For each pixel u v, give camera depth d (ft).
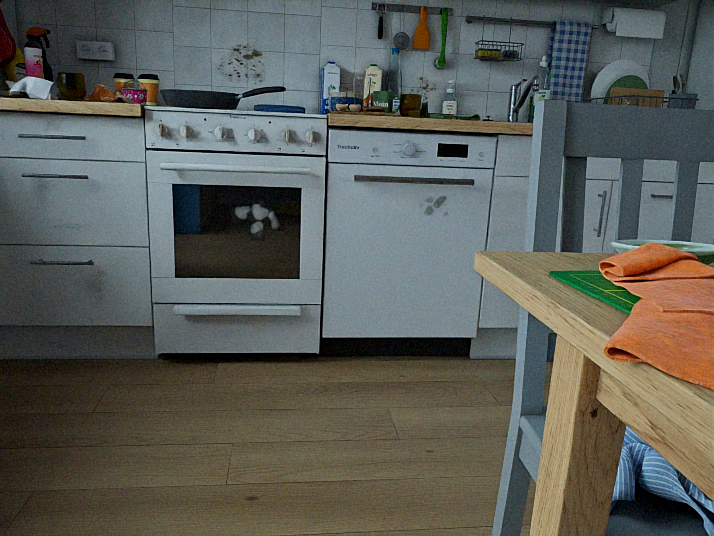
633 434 2.379
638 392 1.071
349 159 6.516
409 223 6.796
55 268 6.463
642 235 7.168
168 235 6.460
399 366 7.178
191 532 4.121
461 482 4.858
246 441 5.330
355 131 6.451
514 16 8.213
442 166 6.677
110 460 4.940
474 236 6.933
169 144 6.250
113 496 4.472
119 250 6.500
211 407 5.932
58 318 6.604
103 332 6.922
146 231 6.484
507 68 8.379
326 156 6.666
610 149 2.816
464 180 6.553
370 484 4.773
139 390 6.228
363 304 6.974
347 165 6.543
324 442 5.374
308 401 6.158
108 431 5.390
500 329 7.483
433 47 8.182
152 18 7.658
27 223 6.309
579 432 1.786
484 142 6.655
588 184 6.919
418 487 4.762
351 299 6.940
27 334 6.818
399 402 6.232
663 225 7.169
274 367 6.976
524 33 8.287
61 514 4.244
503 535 3.138
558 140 2.720
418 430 5.667
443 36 8.017
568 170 2.832
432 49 8.187
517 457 2.975
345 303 6.943
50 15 7.505
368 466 5.025
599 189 6.951
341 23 7.957
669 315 1.185
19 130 6.072
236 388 6.381
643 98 7.711
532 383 2.874
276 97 8.091
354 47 8.054
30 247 6.375
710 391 0.942
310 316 6.909
